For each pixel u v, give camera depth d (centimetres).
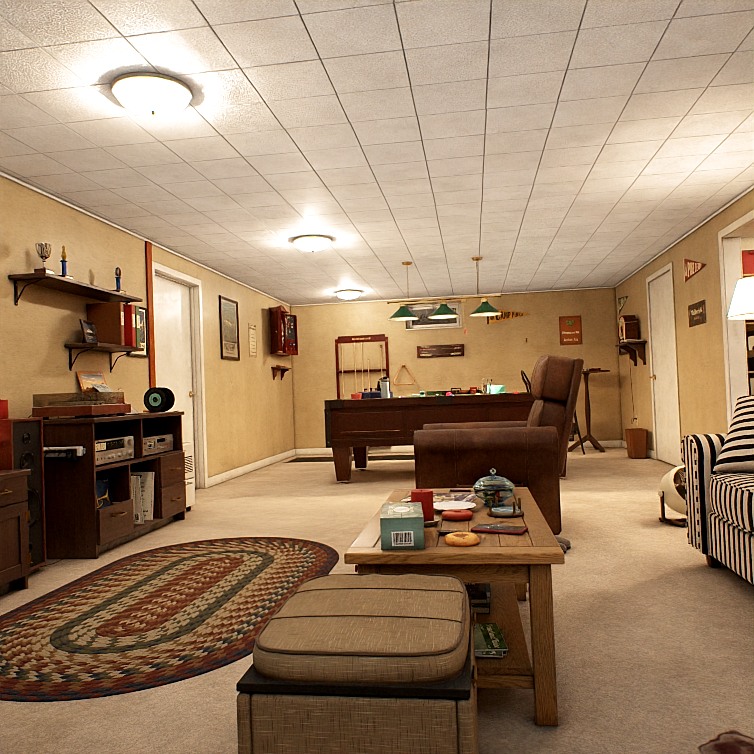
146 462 442.0
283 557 351.1
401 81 285.2
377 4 228.4
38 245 387.3
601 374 904.7
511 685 170.2
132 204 447.5
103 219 477.8
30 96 285.8
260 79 278.5
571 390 381.6
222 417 693.6
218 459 678.1
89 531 367.0
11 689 200.8
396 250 624.7
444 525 203.1
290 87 286.8
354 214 493.7
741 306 376.2
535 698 167.8
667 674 194.2
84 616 266.2
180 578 317.8
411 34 247.9
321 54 260.0
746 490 246.9
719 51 269.7
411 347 943.6
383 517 174.9
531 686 169.5
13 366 380.5
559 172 414.8
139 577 321.9
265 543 388.7
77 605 281.0
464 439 370.5
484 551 168.7
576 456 798.7
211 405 665.8
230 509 512.6
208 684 199.4
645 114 330.2
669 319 666.4
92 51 251.3
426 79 284.2
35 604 284.9
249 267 679.4
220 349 695.9
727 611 245.1
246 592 290.3
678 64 279.4
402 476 672.7
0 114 302.2
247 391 773.9
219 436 683.3
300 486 627.5
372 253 634.4
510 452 368.4
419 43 254.5
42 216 412.2
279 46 252.9
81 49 249.6
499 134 349.0
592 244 631.6
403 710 112.7
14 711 186.6
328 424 627.8
